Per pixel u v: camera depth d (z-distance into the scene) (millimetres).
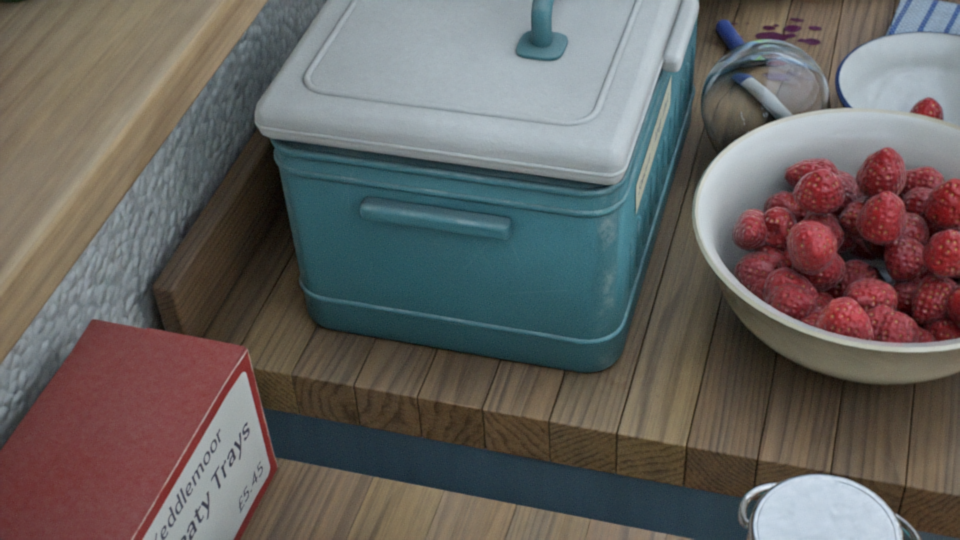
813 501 517
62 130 387
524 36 812
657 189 900
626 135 748
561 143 742
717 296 908
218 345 748
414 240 818
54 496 677
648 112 806
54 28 426
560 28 822
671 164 957
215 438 727
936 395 837
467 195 781
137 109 394
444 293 843
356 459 943
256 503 795
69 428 710
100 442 701
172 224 899
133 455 694
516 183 764
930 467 797
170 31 422
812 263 796
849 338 752
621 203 771
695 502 875
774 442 816
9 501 676
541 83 782
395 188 791
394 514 790
